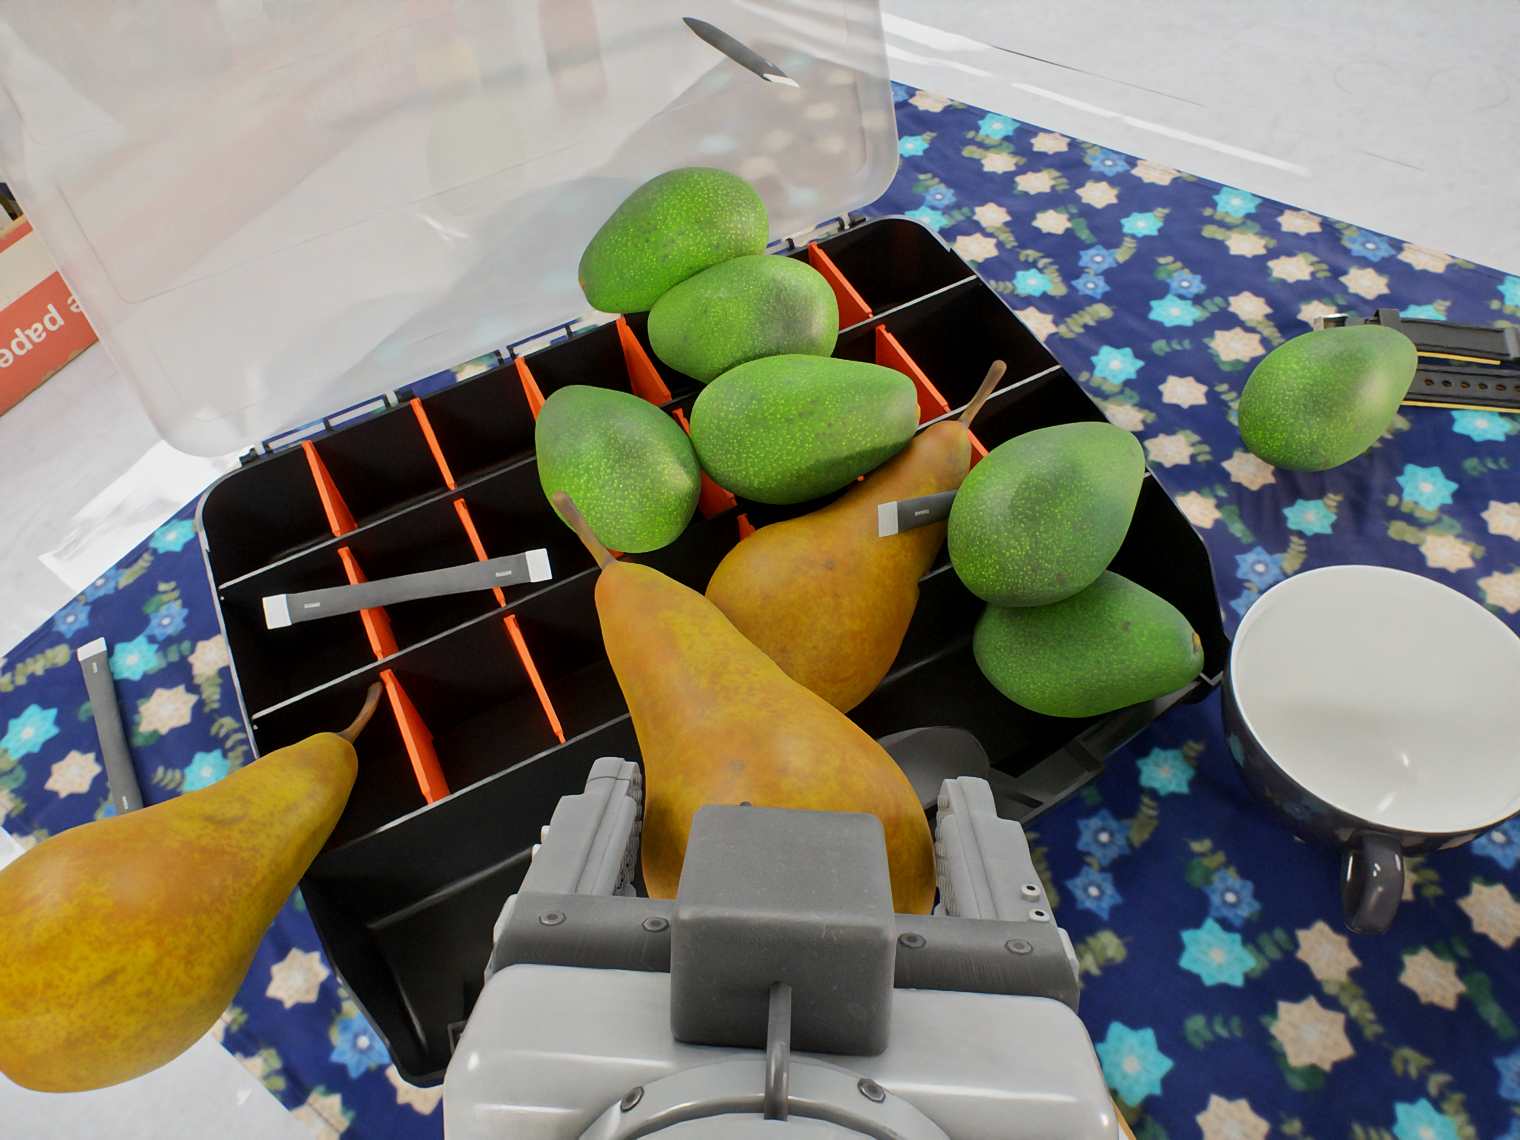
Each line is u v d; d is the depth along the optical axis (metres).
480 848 0.441
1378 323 0.581
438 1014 0.424
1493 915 0.414
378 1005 0.399
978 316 0.553
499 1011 0.175
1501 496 0.520
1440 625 0.425
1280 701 0.456
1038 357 0.519
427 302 0.523
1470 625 0.415
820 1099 0.150
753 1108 0.150
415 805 0.473
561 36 0.492
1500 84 0.698
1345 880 0.388
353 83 0.471
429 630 0.521
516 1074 0.164
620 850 0.247
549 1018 0.174
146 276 0.475
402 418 0.531
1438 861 0.427
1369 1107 0.382
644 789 0.465
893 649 0.432
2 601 0.564
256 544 0.539
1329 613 0.441
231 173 0.702
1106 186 0.672
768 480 0.433
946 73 0.757
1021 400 0.503
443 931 0.442
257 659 0.484
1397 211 0.640
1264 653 0.445
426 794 0.413
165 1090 0.421
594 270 0.511
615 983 0.183
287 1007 0.433
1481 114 0.683
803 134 0.729
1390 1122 0.379
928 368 0.568
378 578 0.503
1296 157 0.674
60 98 0.436
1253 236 0.636
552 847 0.243
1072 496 0.397
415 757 0.421
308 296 0.502
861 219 0.573
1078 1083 0.164
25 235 0.613
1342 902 0.383
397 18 0.466
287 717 0.439
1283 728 0.455
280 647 0.507
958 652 0.493
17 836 0.485
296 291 0.685
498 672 0.478
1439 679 0.433
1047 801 0.419
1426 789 0.430
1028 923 0.204
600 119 0.514
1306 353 0.506
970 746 0.435
